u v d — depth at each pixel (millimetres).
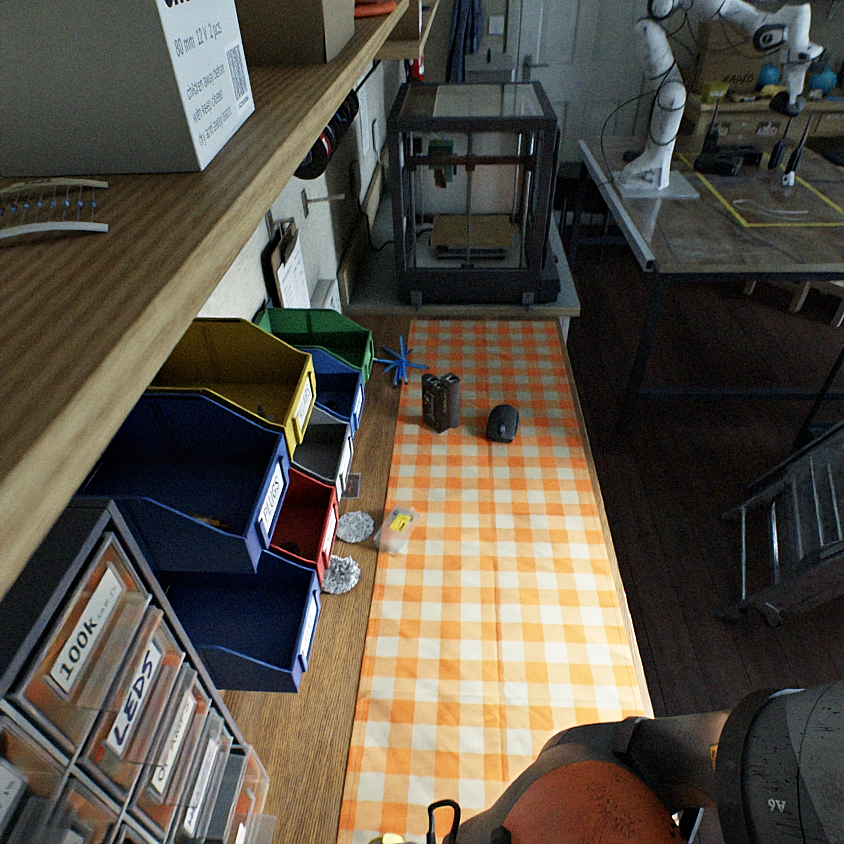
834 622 1788
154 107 275
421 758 692
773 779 301
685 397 2330
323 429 756
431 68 3559
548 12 3353
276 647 553
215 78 318
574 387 1237
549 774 412
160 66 265
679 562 1967
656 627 1788
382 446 1110
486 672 769
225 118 333
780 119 3121
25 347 173
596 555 908
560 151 3837
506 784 669
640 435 2454
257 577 589
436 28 3426
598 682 756
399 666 779
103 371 165
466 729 716
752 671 1677
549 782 404
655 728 432
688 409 2576
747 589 1882
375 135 2026
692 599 1859
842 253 1998
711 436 2439
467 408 1190
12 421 146
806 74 3446
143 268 212
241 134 348
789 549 1692
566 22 3378
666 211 2320
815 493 1687
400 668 777
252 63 519
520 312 1512
